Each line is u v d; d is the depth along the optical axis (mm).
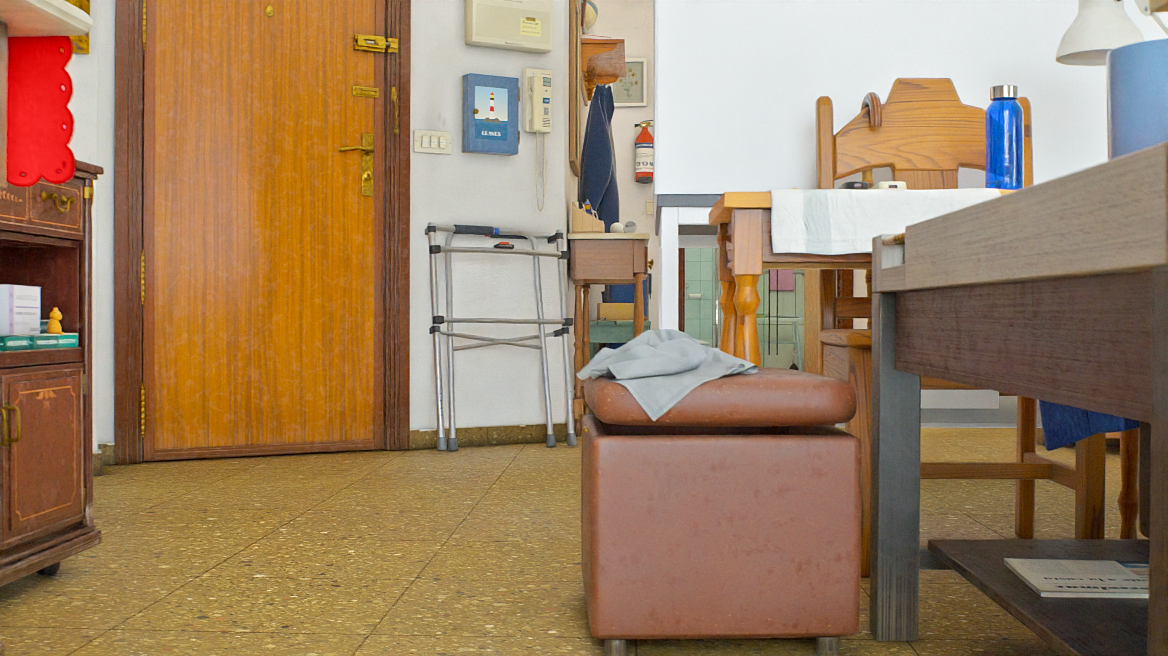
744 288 2289
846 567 1766
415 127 4548
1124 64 1328
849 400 1770
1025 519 2703
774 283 9947
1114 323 1009
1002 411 3305
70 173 1337
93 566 2402
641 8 7571
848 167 2737
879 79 2916
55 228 2238
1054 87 2896
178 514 3041
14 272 2361
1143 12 2266
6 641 1840
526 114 4740
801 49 2924
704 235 3983
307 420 4360
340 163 4412
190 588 2219
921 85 2748
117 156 4019
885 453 1866
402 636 1898
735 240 2281
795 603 1764
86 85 3735
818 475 1763
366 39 4419
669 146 2941
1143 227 891
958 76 2907
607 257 5010
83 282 2359
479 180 4675
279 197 4306
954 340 1521
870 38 2916
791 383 1774
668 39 2939
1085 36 2320
